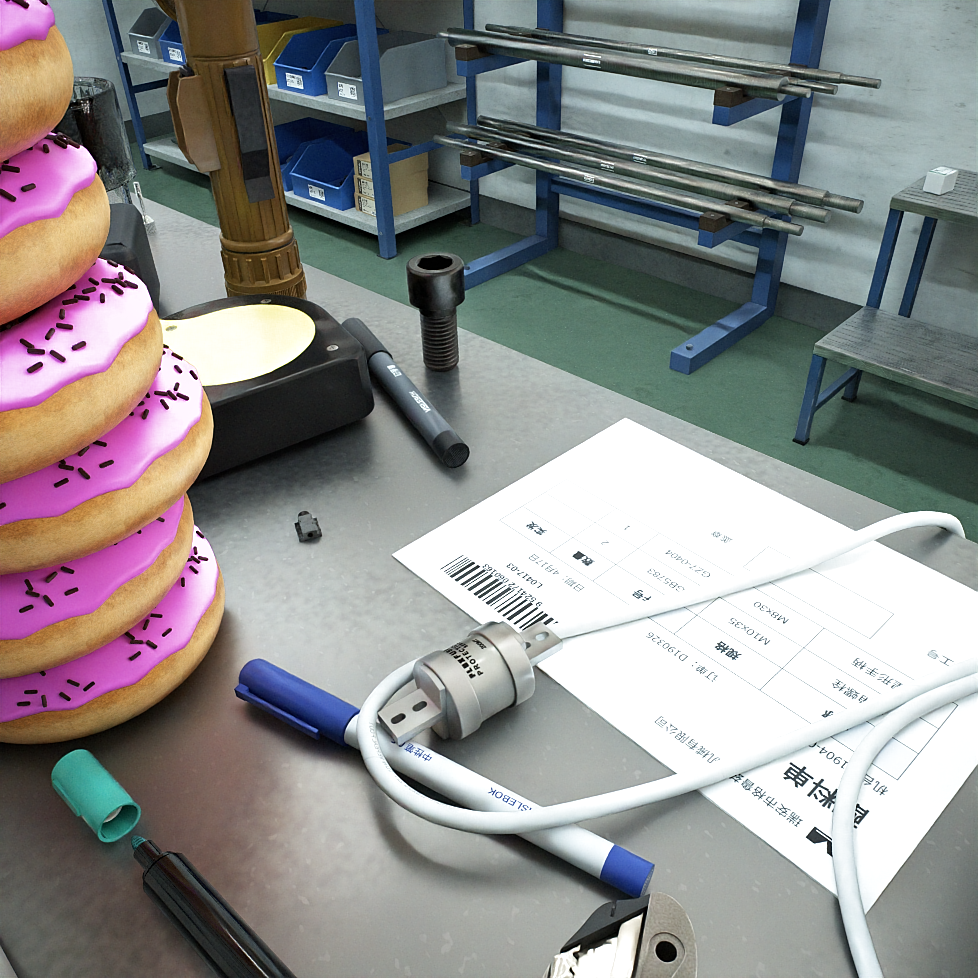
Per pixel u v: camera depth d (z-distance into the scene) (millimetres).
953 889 244
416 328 527
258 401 400
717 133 2382
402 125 3214
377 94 2609
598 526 374
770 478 399
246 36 448
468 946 236
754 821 262
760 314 2428
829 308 2388
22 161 209
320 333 433
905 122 2043
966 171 1954
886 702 288
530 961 232
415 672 291
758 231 2386
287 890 250
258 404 400
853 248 2269
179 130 478
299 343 427
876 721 289
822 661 311
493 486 400
